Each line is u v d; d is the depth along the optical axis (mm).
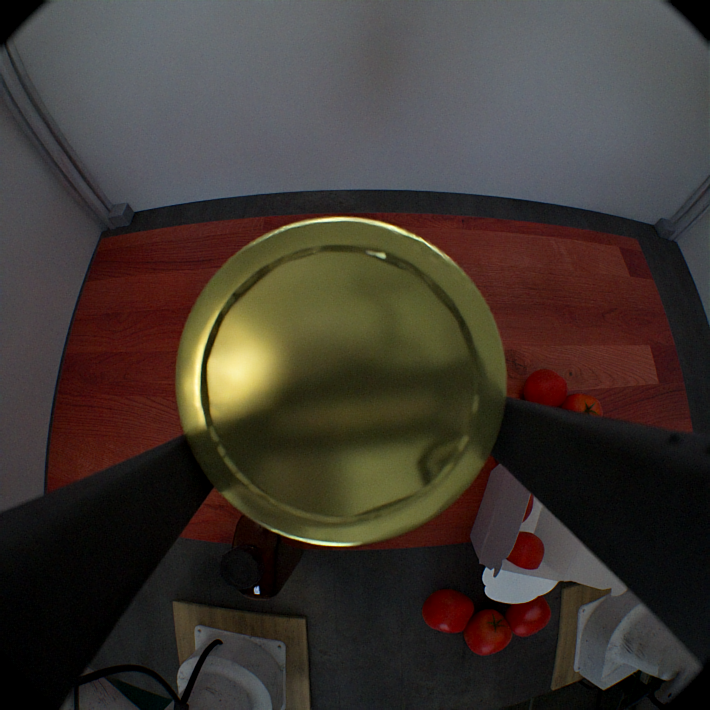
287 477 70
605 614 309
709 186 424
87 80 299
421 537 404
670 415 451
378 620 365
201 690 219
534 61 328
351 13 290
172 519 59
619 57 273
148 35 269
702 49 160
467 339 69
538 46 303
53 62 238
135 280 538
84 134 391
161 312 515
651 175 473
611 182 520
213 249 557
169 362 485
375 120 457
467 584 380
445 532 406
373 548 400
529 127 442
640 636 232
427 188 598
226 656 280
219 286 68
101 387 470
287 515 69
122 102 360
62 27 188
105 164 467
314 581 384
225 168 532
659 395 464
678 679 114
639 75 287
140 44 278
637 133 394
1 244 323
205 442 69
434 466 70
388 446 70
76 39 223
